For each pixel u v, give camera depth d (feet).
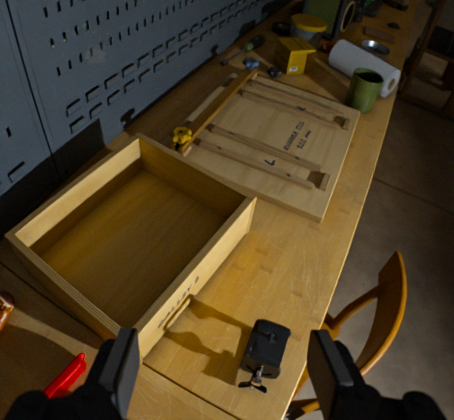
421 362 4.624
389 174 7.204
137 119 2.674
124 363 0.414
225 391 1.481
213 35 3.181
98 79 2.089
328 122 2.690
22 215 1.957
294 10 4.566
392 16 4.958
